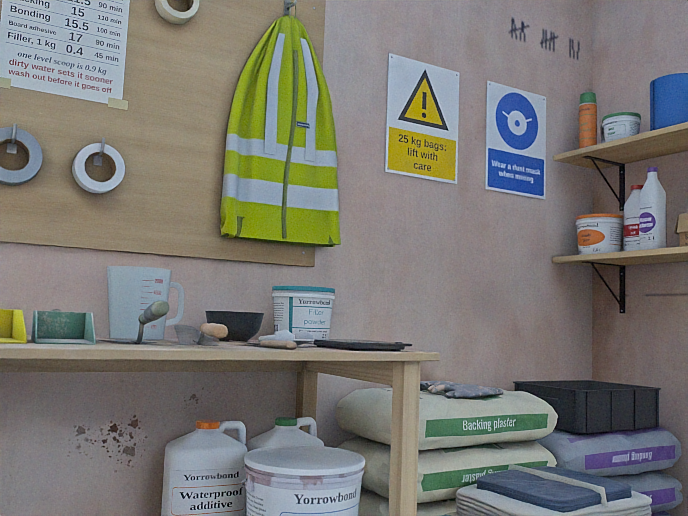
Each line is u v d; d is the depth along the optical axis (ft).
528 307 8.069
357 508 4.770
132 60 5.810
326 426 6.601
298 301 5.746
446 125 7.588
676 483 7.156
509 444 6.232
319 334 5.799
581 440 6.588
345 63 6.978
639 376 7.963
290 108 6.320
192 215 5.994
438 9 7.657
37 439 5.302
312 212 6.368
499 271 7.871
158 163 5.869
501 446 6.157
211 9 6.206
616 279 8.353
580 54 8.835
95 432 5.523
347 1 7.039
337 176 6.844
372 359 4.600
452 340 7.456
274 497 4.517
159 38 5.942
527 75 8.311
